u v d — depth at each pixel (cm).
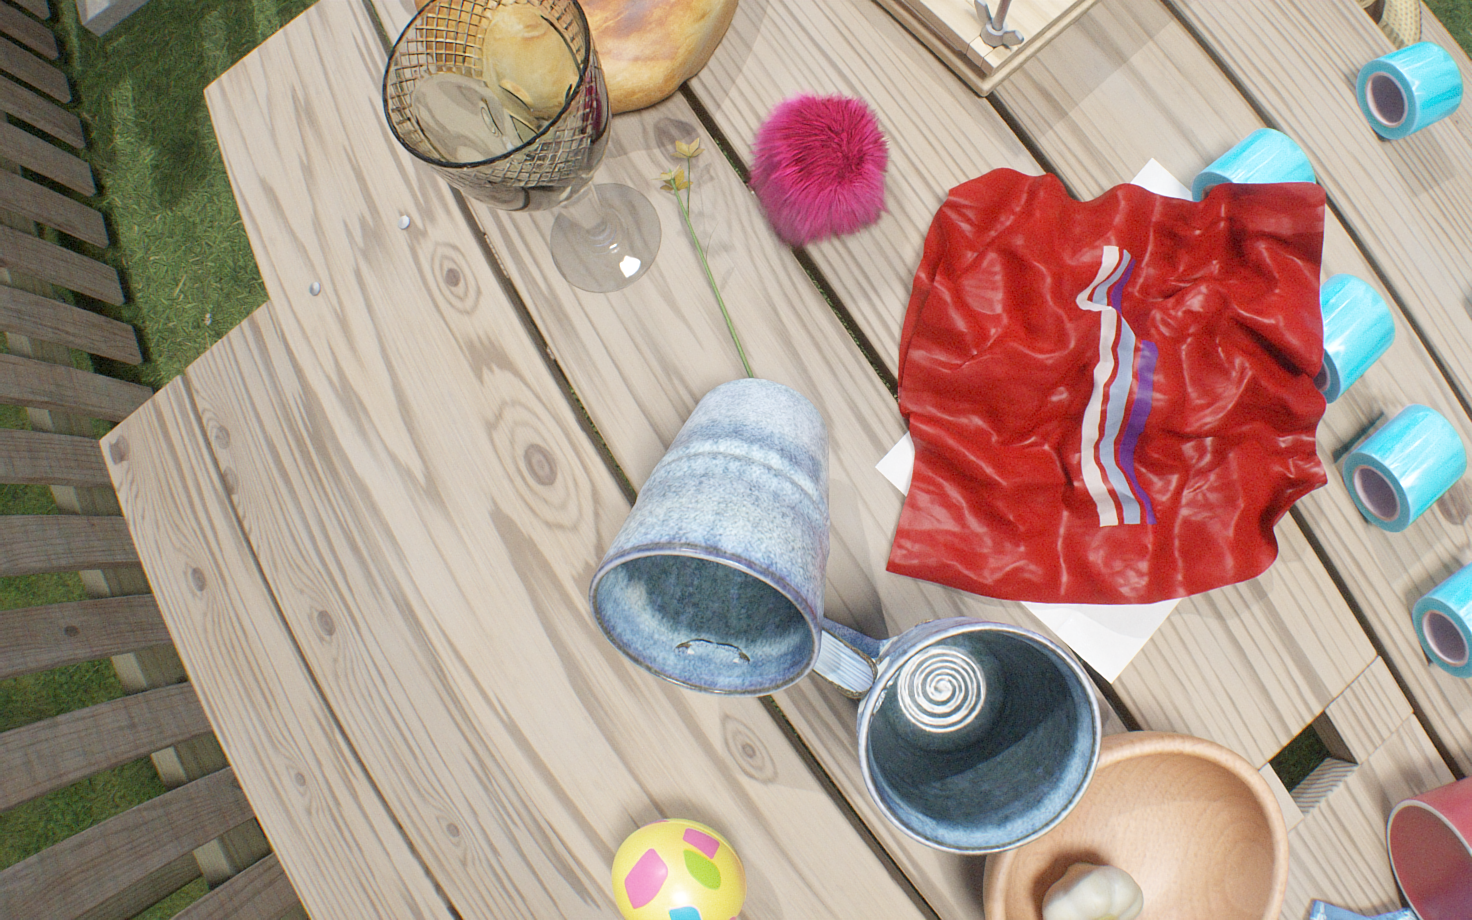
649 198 46.4
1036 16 44.9
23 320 87.6
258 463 69.5
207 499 68.5
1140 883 36.1
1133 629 40.9
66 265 101.3
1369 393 44.0
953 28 44.6
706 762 39.1
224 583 66.5
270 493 68.9
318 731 63.5
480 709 39.5
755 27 49.1
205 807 74.0
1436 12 134.1
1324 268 45.8
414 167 46.9
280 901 75.0
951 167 47.0
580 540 41.8
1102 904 32.1
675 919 31.4
